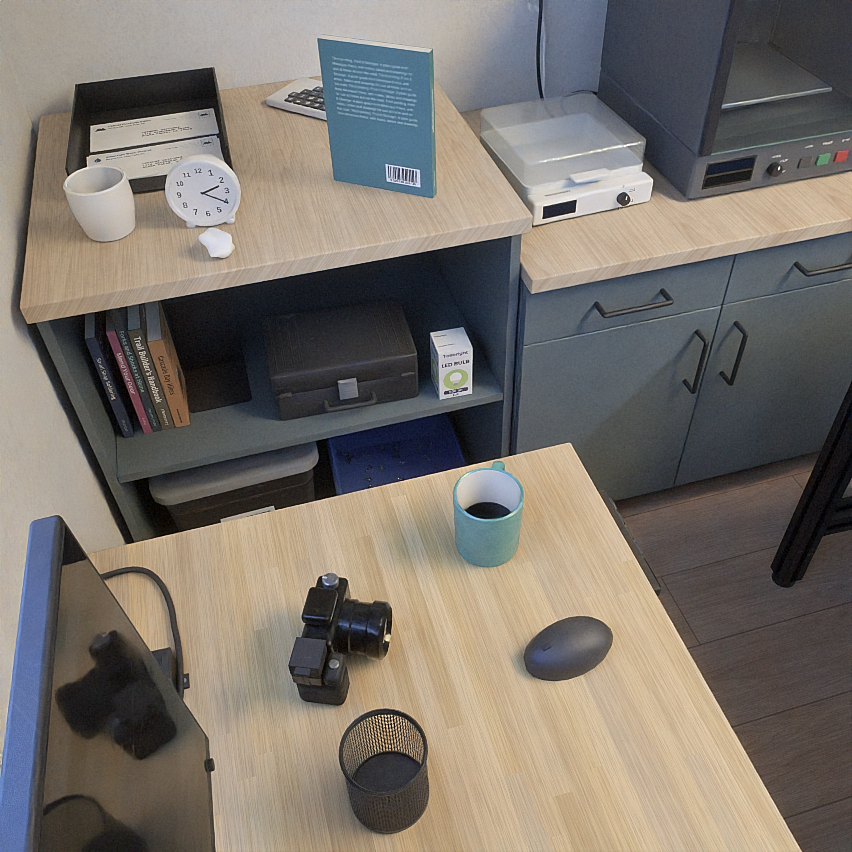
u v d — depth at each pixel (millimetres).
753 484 2078
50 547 498
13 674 441
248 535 1074
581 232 1480
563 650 907
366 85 1254
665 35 1481
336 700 891
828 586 1862
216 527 1085
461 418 2025
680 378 1692
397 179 1344
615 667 928
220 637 970
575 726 882
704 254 1450
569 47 1808
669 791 832
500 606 988
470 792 837
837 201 1529
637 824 811
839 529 1739
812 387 1835
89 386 1425
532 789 837
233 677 933
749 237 1454
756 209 1517
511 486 1013
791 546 1797
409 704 905
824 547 1937
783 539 1802
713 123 1417
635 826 809
